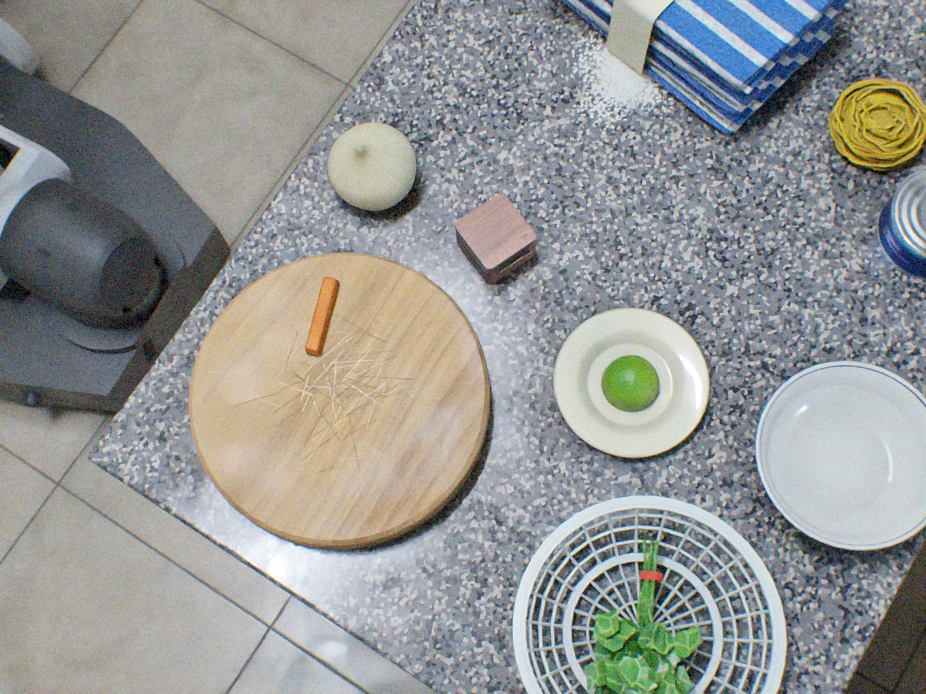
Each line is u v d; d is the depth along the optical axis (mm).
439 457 895
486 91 1022
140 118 1951
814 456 911
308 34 1983
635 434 917
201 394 918
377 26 1982
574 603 880
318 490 892
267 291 941
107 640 1706
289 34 1985
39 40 2003
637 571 886
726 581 892
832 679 868
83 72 1981
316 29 1985
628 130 1005
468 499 919
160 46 1989
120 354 1653
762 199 981
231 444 906
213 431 909
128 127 1947
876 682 1642
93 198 1563
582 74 1023
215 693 1677
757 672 872
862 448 911
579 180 994
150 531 1749
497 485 921
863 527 882
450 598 898
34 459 1789
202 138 1935
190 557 1735
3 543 1754
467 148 1007
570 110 1013
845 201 978
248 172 1913
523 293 967
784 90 1010
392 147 945
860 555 894
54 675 1695
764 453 886
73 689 1688
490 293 968
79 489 1773
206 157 1925
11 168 1559
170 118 1948
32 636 1712
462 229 944
